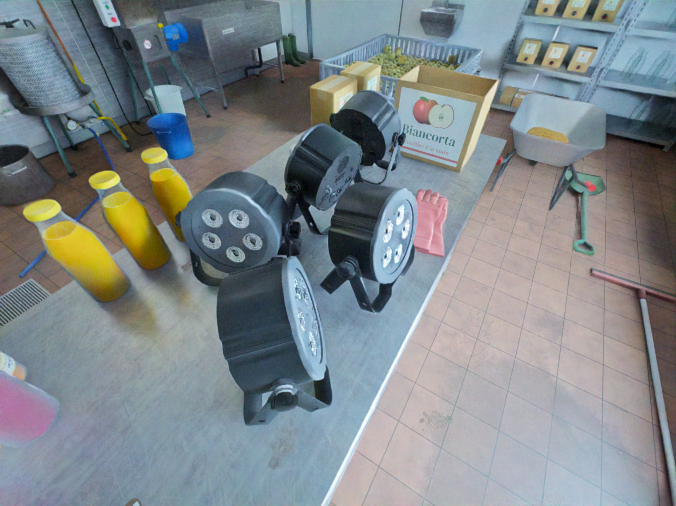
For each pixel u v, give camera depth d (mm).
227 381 615
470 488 1226
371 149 1024
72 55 2765
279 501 489
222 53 3294
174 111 3258
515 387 1500
